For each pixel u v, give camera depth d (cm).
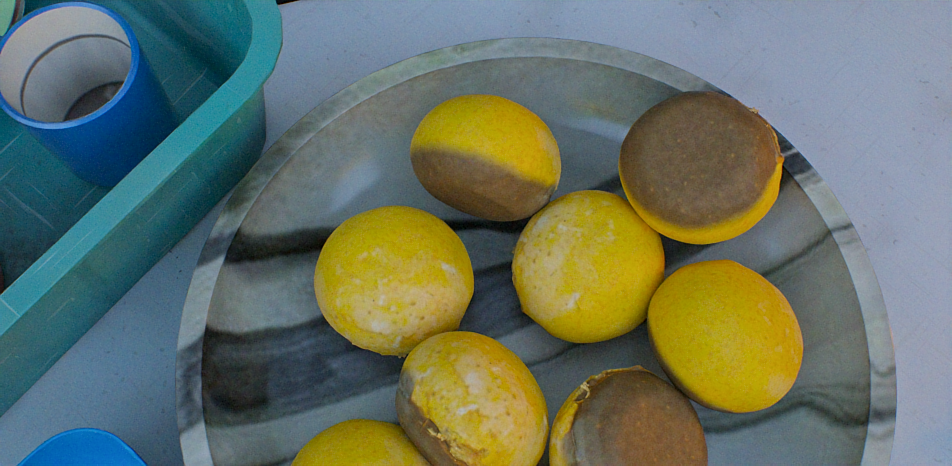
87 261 50.3
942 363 56.2
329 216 56.2
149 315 57.5
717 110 49.9
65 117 60.7
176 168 48.3
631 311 50.8
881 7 64.5
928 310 57.3
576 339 51.9
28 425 55.3
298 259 55.3
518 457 46.4
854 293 50.6
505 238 56.7
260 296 53.9
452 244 51.8
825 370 52.0
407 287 49.8
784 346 47.9
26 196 59.8
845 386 50.8
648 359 54.2
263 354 53.3
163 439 55.0
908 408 55.3
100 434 50.8
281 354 53.8
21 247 58.6
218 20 56.2
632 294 50.5
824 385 51.8
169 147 48.5
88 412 55.5
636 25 64.1
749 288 48.7
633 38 63.8
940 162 60.6
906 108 61.9
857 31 63.9
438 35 64.0
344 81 62.8
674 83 54.7
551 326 51.5
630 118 57.2
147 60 55.4
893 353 49.2
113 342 56.9
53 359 55.3
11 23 61.4
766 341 47.3
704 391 47.8
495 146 49.4
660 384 48.4
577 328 50.9
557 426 47.7
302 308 54.9
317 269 51.8
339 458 46.0
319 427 52.9
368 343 50.9
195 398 48.7
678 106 50.5
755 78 62.7
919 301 57.5
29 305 45.8
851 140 61.2
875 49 63.4
